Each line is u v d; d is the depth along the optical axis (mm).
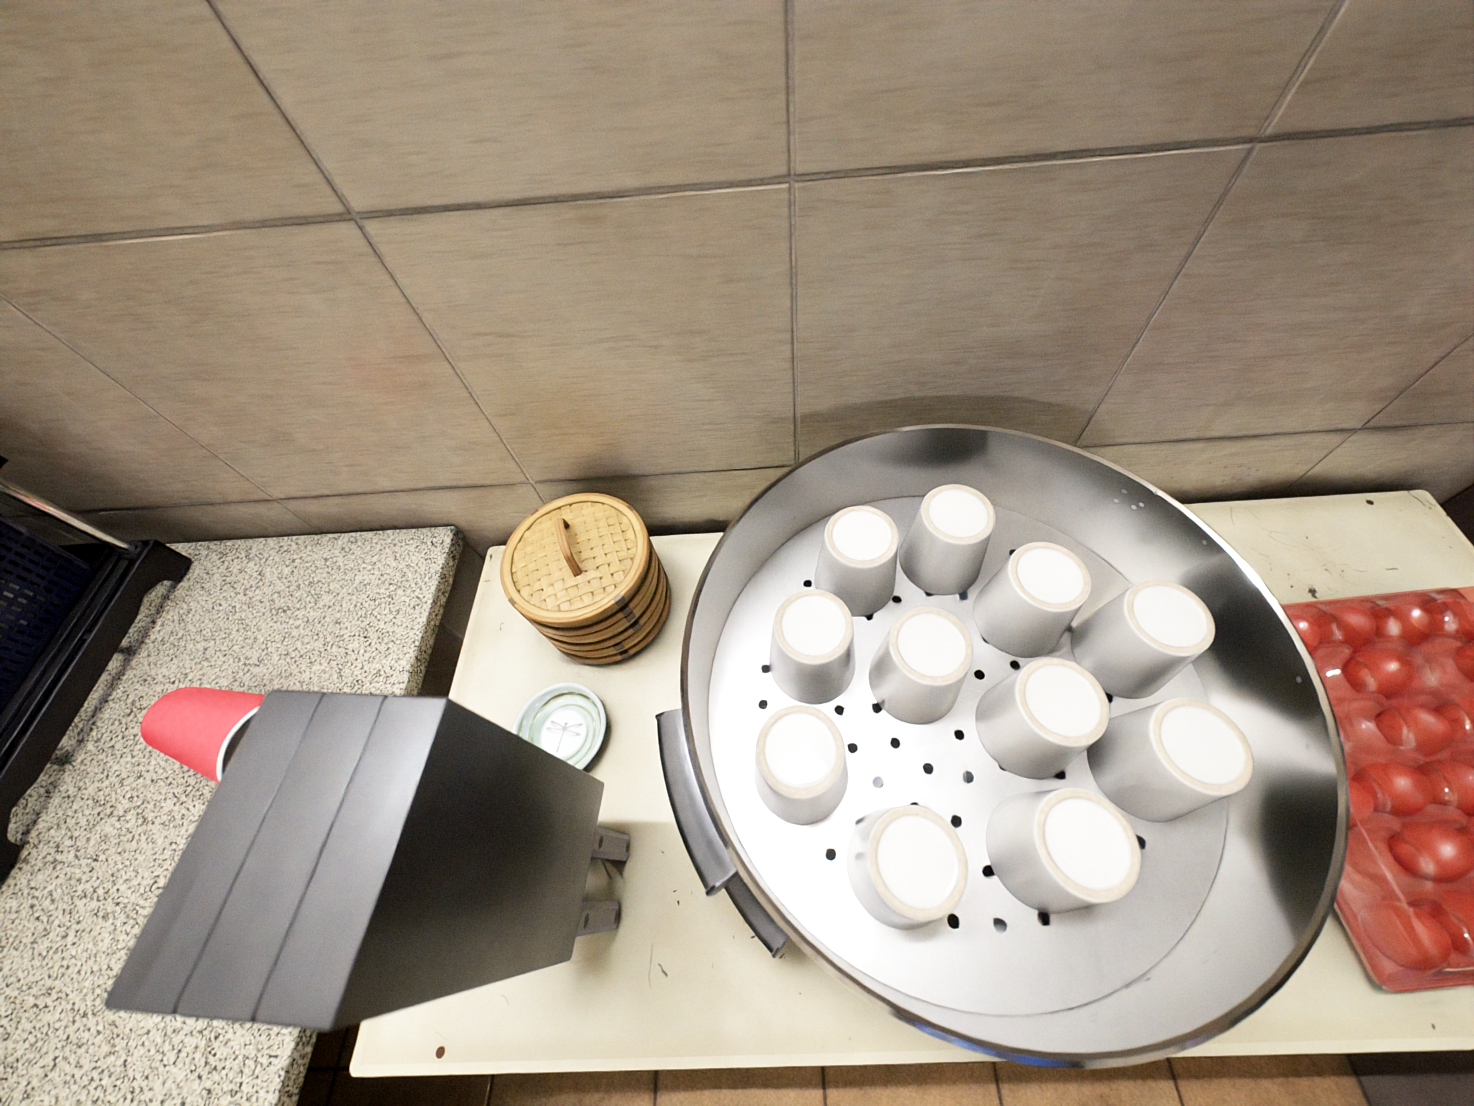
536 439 579
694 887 512
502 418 552
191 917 210
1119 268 437
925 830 349
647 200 383
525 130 346
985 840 411
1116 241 418
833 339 485
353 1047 1049
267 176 364
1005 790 428
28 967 479
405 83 325
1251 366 525
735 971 478
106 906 499
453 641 720
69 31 301
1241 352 511
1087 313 470
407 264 417
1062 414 571
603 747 584
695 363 502
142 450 575
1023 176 378
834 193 383
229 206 378
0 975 477
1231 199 395
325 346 475
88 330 455
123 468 597
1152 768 369
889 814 353
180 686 608
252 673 611
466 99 332
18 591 572
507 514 689
